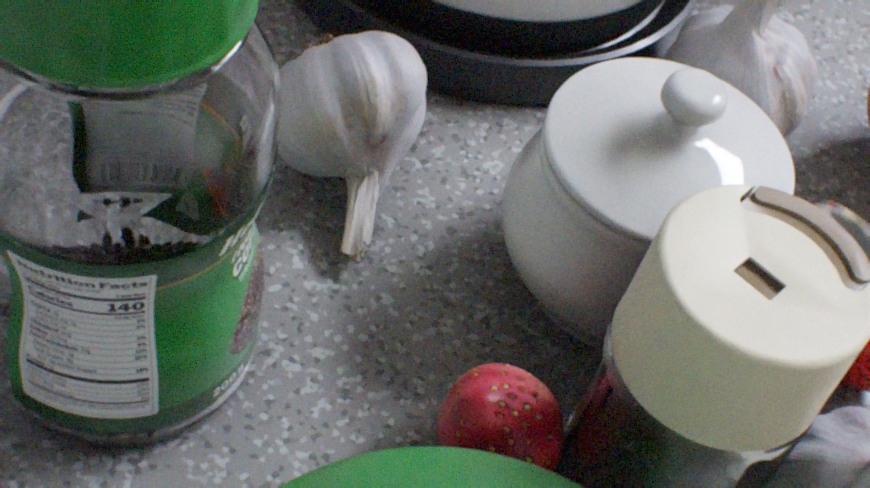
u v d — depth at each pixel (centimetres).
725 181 37.4
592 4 47.1
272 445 38.0
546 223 38.5
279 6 49.8
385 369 40.3
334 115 40.3
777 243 31.7
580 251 37.9
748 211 32.2
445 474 30.7
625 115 38.2
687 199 32.2
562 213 37.9
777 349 29.7
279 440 38.1
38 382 34.4
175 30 26.0
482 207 45.3
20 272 31.4
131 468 36.7
